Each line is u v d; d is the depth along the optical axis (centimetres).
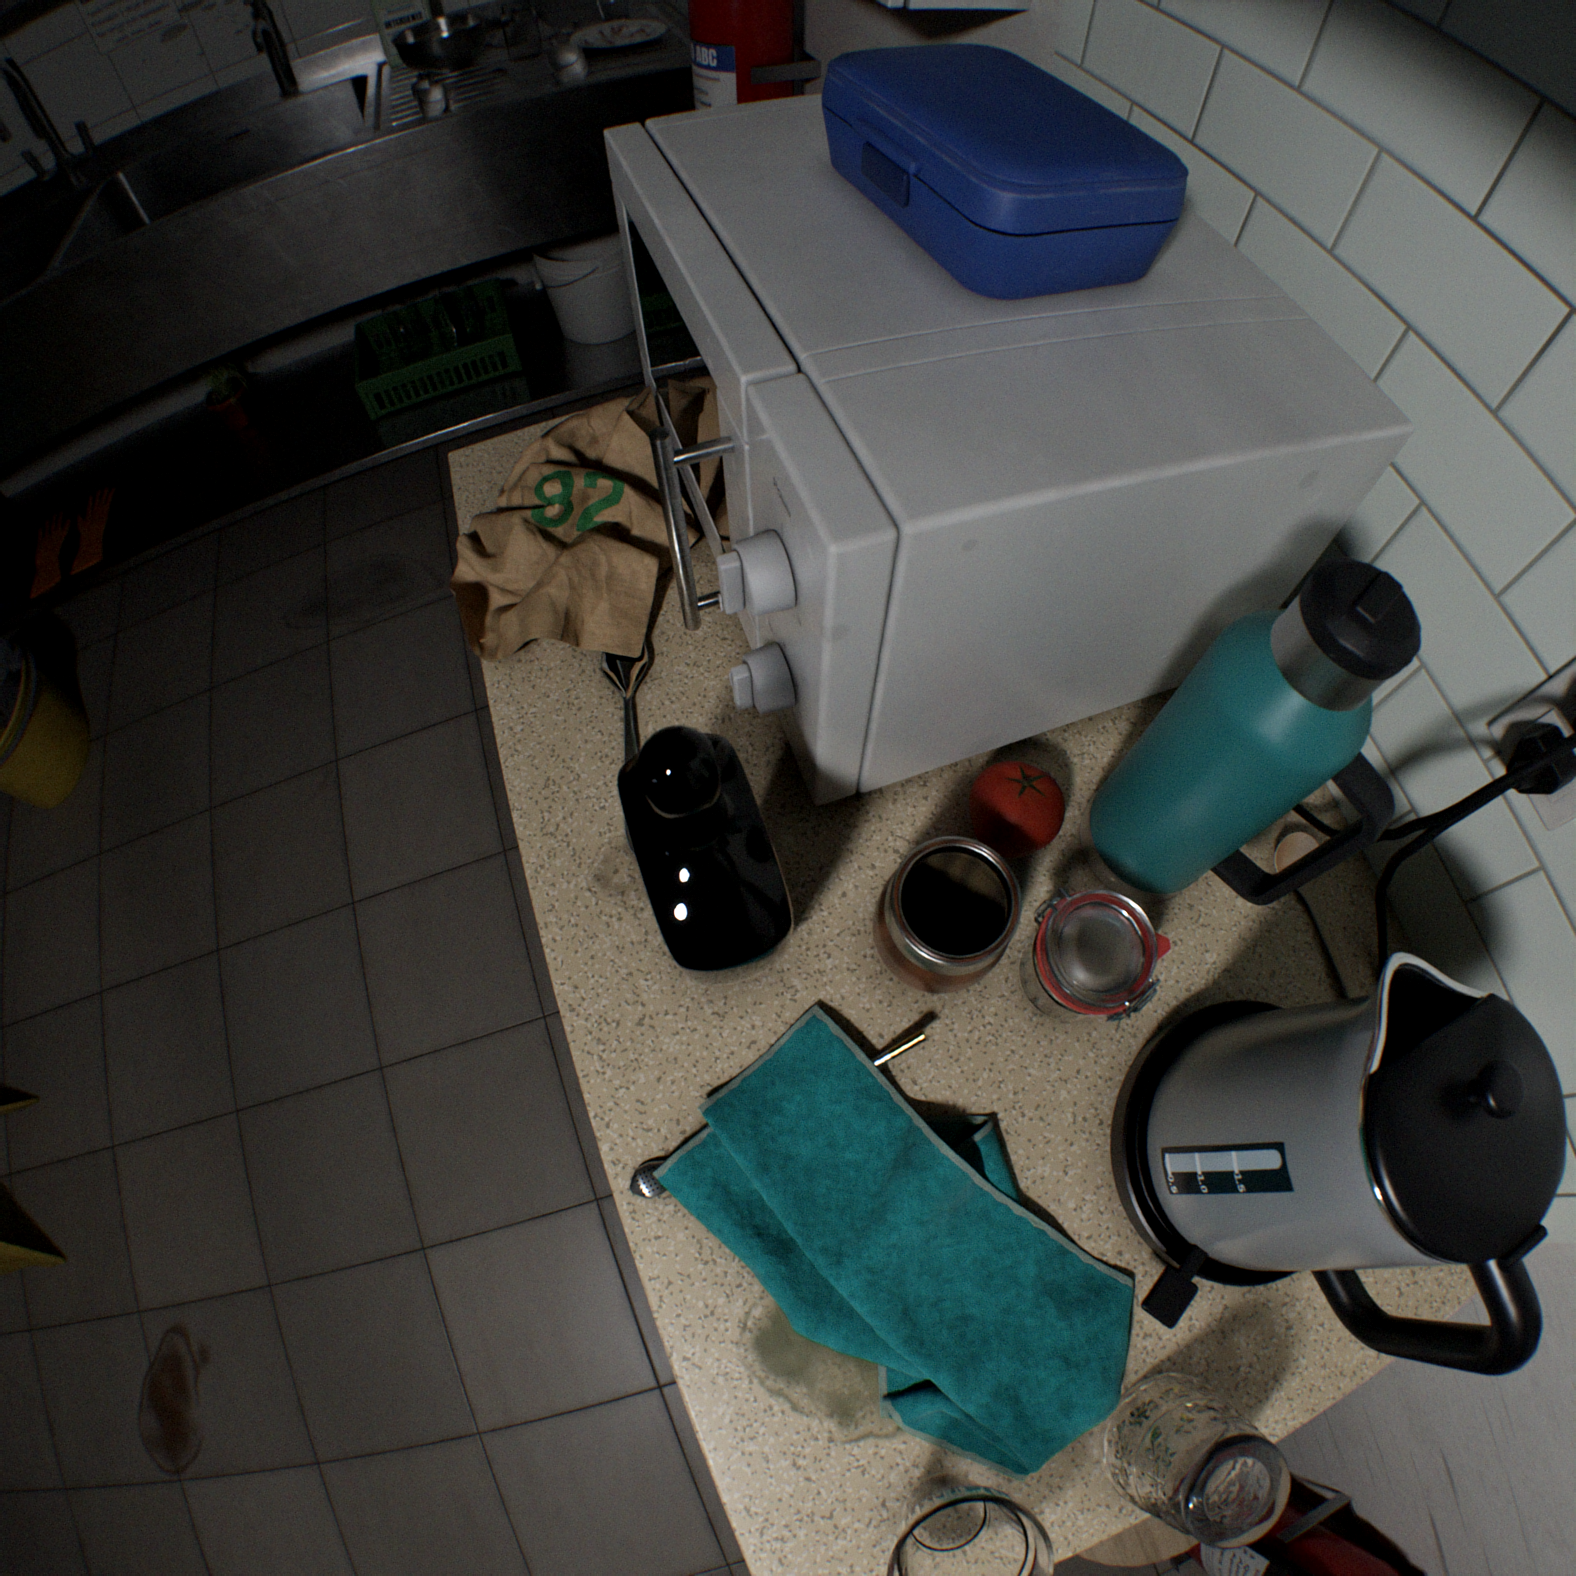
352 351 185.2
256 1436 104.7
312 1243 119.9
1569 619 32.6
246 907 144.6
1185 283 38.9
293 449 169.7
